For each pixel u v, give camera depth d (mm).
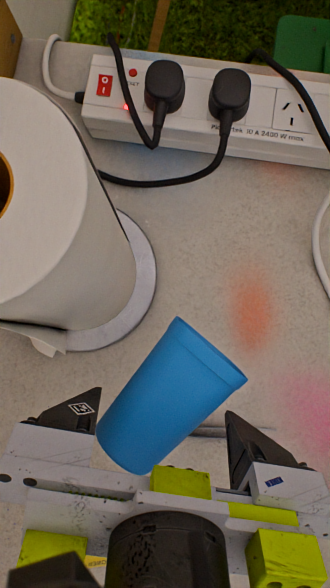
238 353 407
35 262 181
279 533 199
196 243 422
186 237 423
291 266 416
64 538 201
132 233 416
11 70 441
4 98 191
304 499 223
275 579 185
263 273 416
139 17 1268
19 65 453
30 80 450
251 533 201
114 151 437
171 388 270
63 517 195
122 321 405
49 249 181
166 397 270
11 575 107
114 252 271
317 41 961
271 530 199
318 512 228
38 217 183
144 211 427
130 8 1294
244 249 419
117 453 275
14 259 181
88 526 199
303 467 246
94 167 237
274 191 426
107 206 243
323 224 420
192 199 428
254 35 1274
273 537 197
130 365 408
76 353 411
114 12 1275
